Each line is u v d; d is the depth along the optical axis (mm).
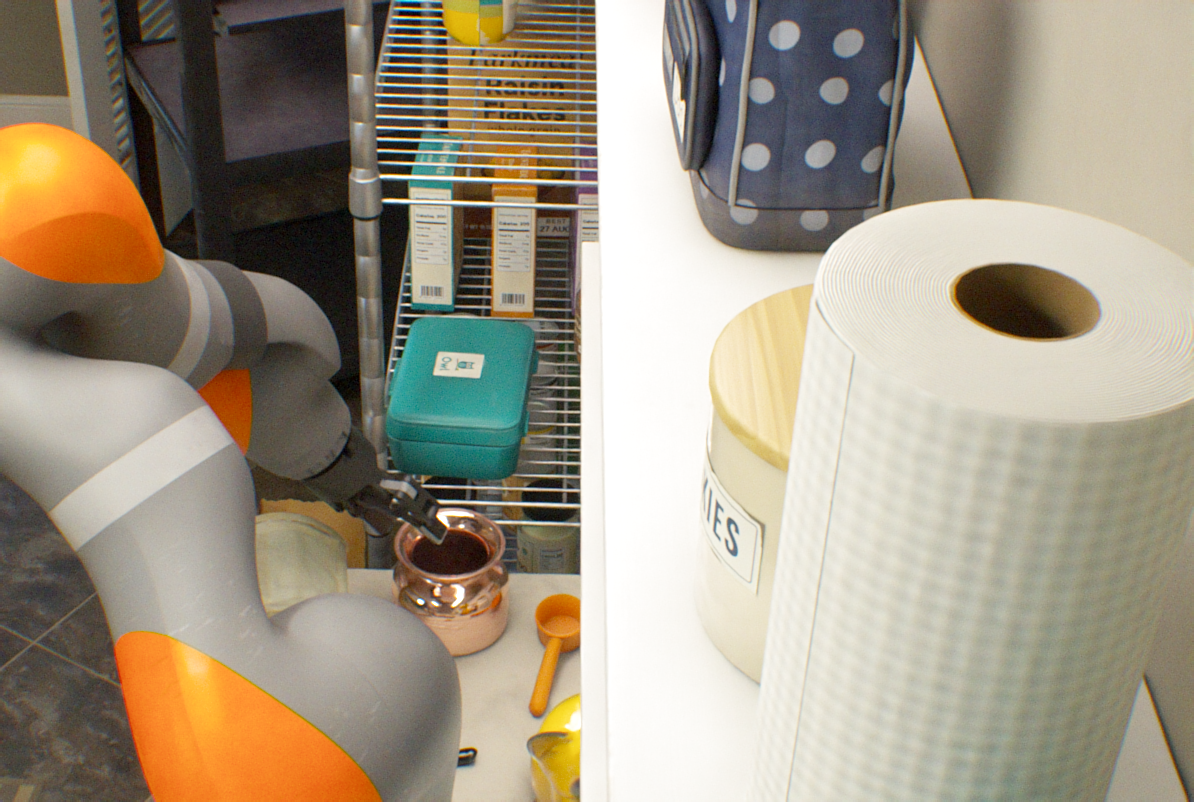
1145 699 797
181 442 1257
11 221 1227
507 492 2570
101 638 3209
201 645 1221
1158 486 510
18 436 1246
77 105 3803
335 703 1234
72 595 3297
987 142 1140
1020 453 493
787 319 795
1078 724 562
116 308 1348
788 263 1088
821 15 1005
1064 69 973
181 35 3078
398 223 4047
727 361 767
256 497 3547
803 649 581
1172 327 526
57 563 3367
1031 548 512
